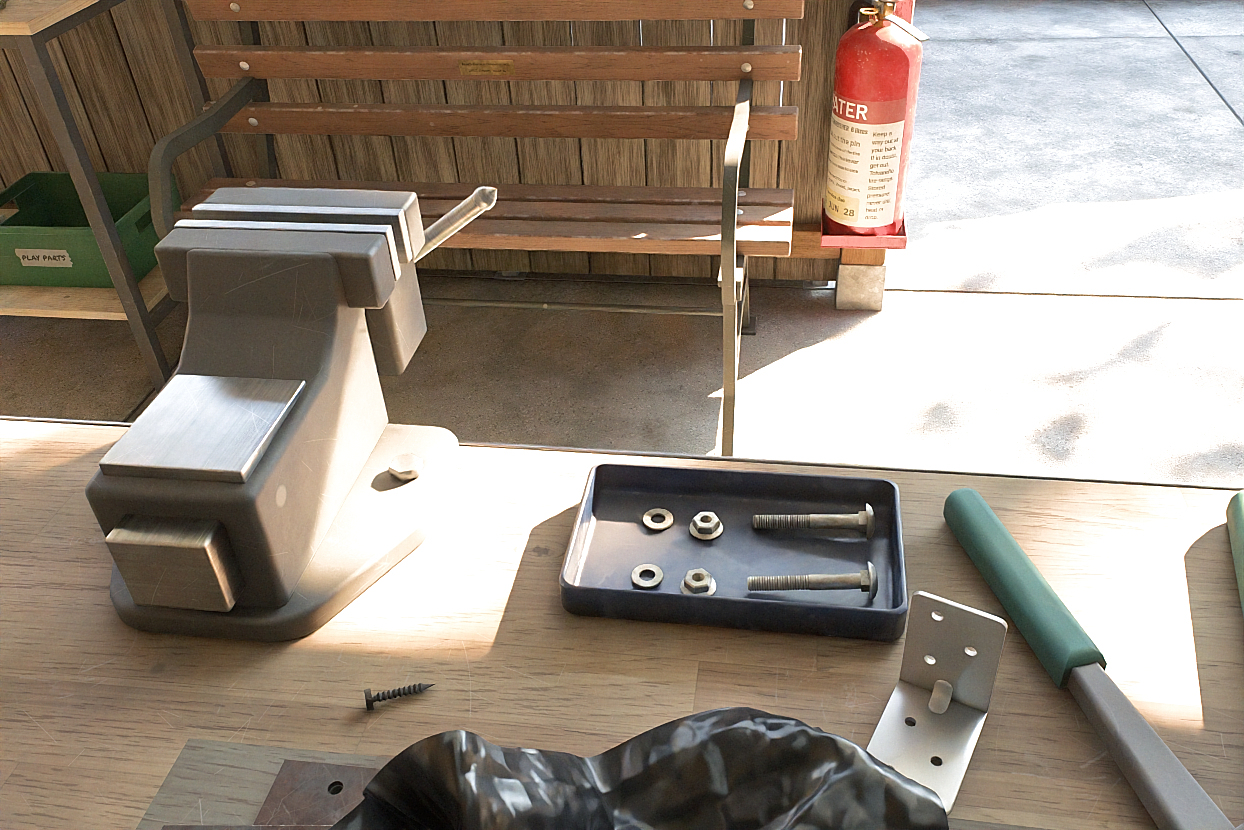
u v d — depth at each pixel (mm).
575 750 470
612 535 577
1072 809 436
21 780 474
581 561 560
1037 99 3468
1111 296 2473
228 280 569
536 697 495
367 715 492
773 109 1986
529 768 349
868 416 2143
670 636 520
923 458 2027
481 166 2471
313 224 587
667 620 523
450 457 620
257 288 567
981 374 2241
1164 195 2864
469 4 2002
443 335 2479
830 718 477
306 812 398
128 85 2489
